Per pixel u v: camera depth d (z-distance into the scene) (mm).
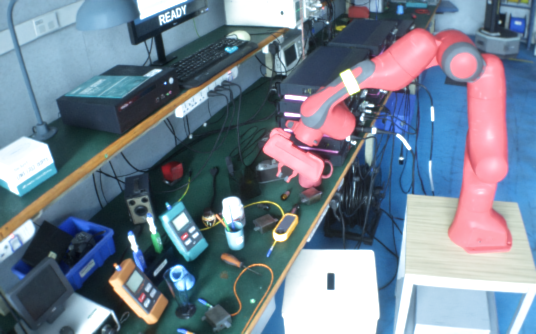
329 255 1617
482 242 1378
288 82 1571
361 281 1494
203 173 1682
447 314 1557
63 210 1437
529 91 3719
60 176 1007
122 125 1149
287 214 1398
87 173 1043
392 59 1148
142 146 1761
